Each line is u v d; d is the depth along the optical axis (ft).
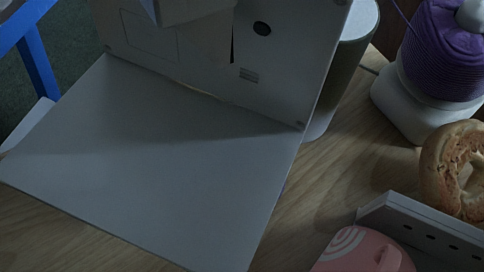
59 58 4.818
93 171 0.630
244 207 0.628
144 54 0.730
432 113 1.415
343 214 1.350
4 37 1.539
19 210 1.252
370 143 1.491
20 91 4.554
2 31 1.518
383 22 2.636
